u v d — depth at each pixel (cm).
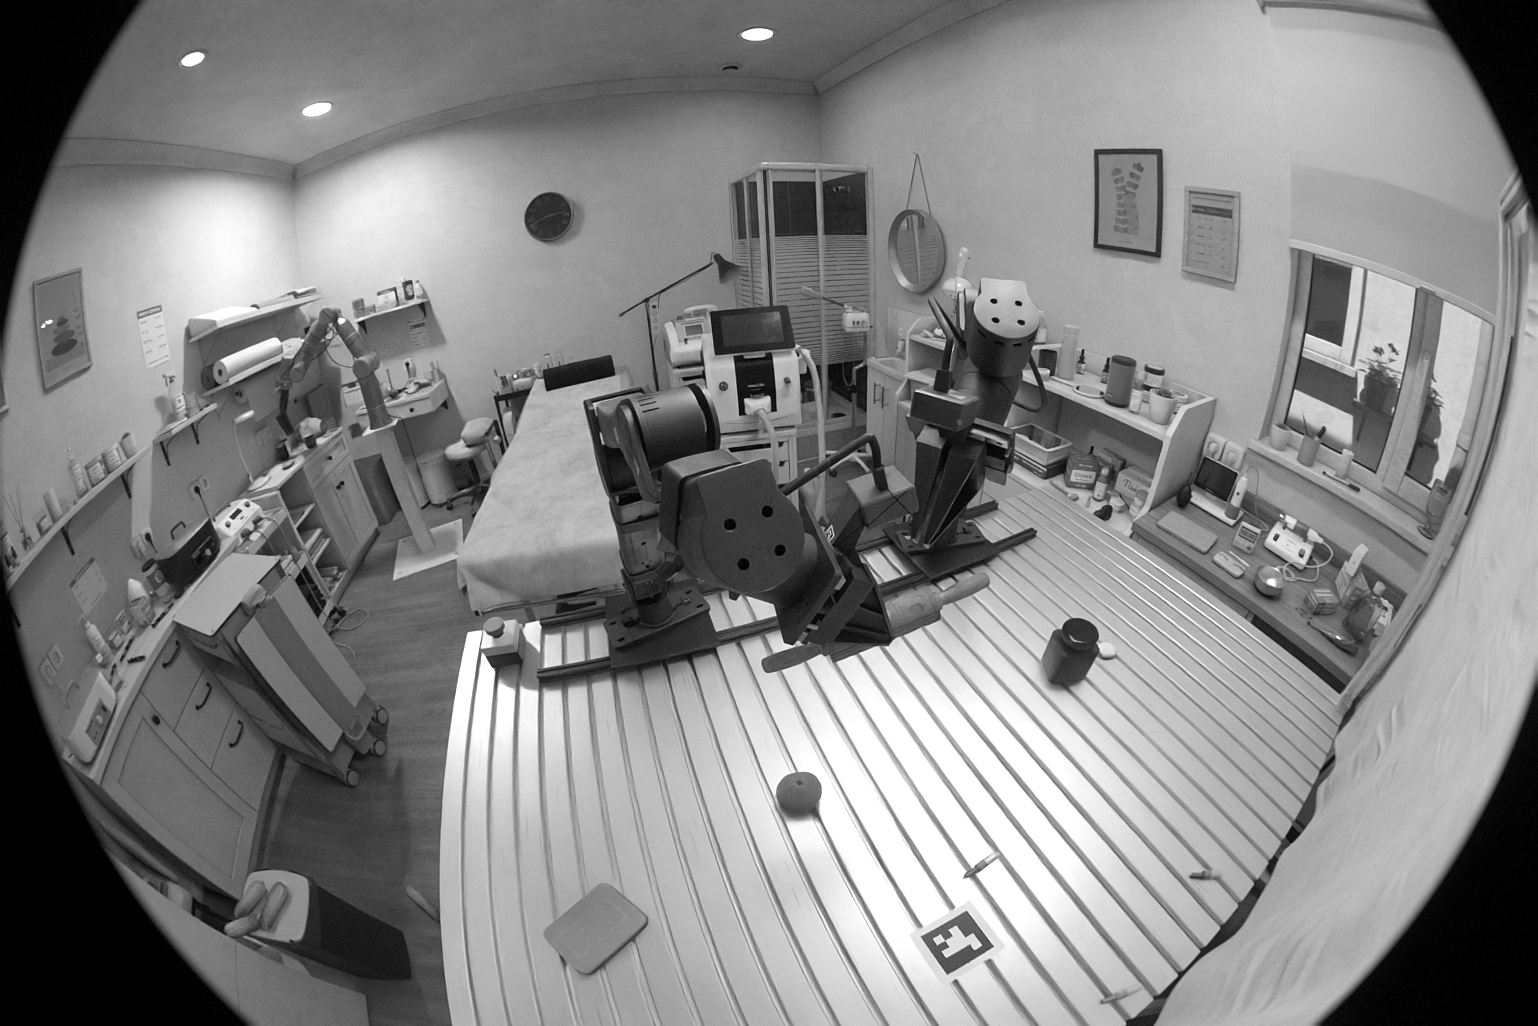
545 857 41.0
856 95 262.0
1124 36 93.8
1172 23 74.0
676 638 77.0
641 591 71.8
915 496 33.8
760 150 312.2
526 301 298.4
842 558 34.5
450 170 237.9
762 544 25.6
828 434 341.4
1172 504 115.0
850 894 38.7
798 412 203.2
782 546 26.4
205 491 115.7
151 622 51.9
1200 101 82.0
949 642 75.7
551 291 302.6
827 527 37.0
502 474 181.1
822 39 212.5
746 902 38.3
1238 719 45.9
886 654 76.2
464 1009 16.9
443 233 254.6
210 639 62.7
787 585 33.5
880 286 301.7
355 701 111.9
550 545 135.4
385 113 175.6
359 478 247.0
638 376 351.4
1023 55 139.0
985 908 34.0
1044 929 29.2
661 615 77.6
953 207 216.6
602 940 30.9
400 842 87.4
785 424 205.2
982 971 26.3
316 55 81.4
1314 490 80.8
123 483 55.5
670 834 46.7
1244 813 31.0
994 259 201.2
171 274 80.8
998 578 89.4
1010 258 191.5
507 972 24.2
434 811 103.6
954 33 166.7
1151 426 113.4
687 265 331.1
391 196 226.1
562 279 302.3
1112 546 93.6
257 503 150.1
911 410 35.8
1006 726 59.5
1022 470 164.0
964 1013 21.7
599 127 266.0
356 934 38.7
